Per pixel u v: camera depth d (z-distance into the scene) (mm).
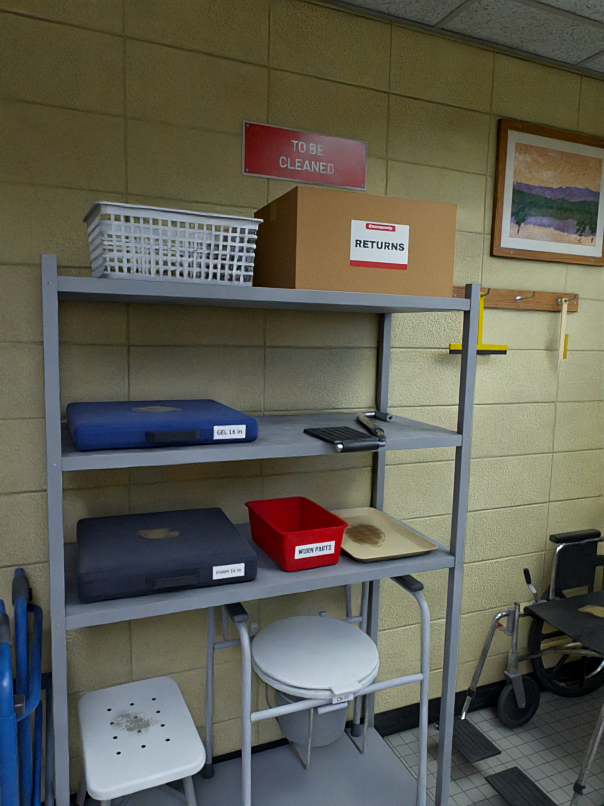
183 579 1329
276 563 1530
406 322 2001
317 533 1487
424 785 1689
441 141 1968
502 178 2059
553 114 2137
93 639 1717
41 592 1644
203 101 1653
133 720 1563
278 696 1690
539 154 2114
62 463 1189
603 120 2233
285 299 1333
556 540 2233
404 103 1898
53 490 1186
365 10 1791
